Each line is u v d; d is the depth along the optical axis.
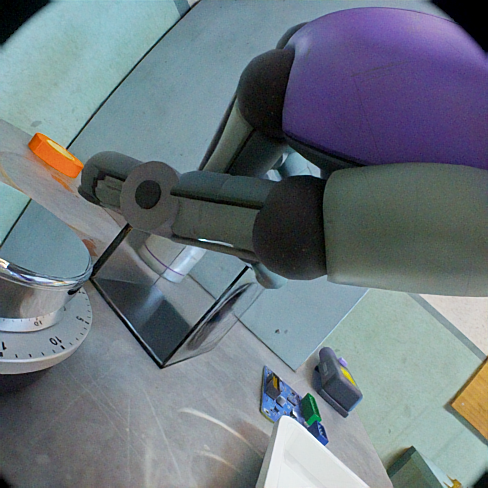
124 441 0.094
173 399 0.136
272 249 0.053
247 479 0.121
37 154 0.312
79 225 0.238
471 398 0.806
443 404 0.836
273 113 0.052
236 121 0.059
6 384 0.069
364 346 0.898
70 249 0.093
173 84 0.416
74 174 0.352
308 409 0.241
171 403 0.132
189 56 0.416
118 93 0.434
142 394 0.123
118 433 0.095
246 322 0.368
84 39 0.345
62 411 0.086
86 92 0.409
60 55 0.336
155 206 0.062
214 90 0.403
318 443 0.156
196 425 0.131
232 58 0.403
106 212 0.341
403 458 0.818
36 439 0.071
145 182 0.063
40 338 0.076
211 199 0.058
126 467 0.085
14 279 0.063
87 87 0.404
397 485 0.837
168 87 0.418
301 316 0.357
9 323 0.068
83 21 0.323
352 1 0.377
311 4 0.388
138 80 0.429
